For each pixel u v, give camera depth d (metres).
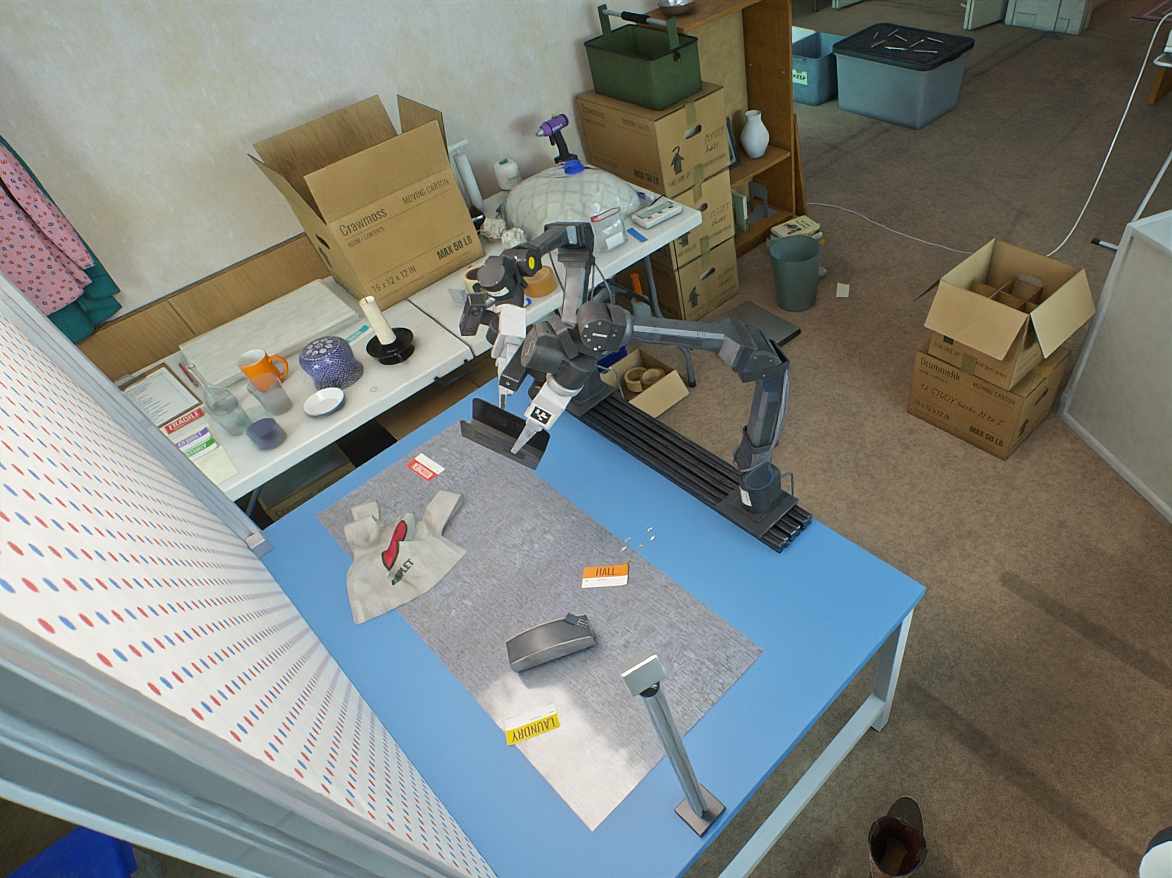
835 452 2.543
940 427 2.553
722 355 1.135
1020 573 2.133
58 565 0.505
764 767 1.160
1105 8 5.161
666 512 1.543
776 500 1.479
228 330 2.116
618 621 1.374
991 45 4.930
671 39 2.365
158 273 2.079
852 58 4.149
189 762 0.337
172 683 0.523
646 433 1.672
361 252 2.006
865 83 4.220
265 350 2.021
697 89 2.548
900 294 3.124
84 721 0.290
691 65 2.476
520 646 1.289
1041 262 2.196
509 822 1.147
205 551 1.064
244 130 2.048
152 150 1.927
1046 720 1.836
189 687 0.548
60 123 1.773
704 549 1.466
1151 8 5.046
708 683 1.268
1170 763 1.733
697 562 1.447
